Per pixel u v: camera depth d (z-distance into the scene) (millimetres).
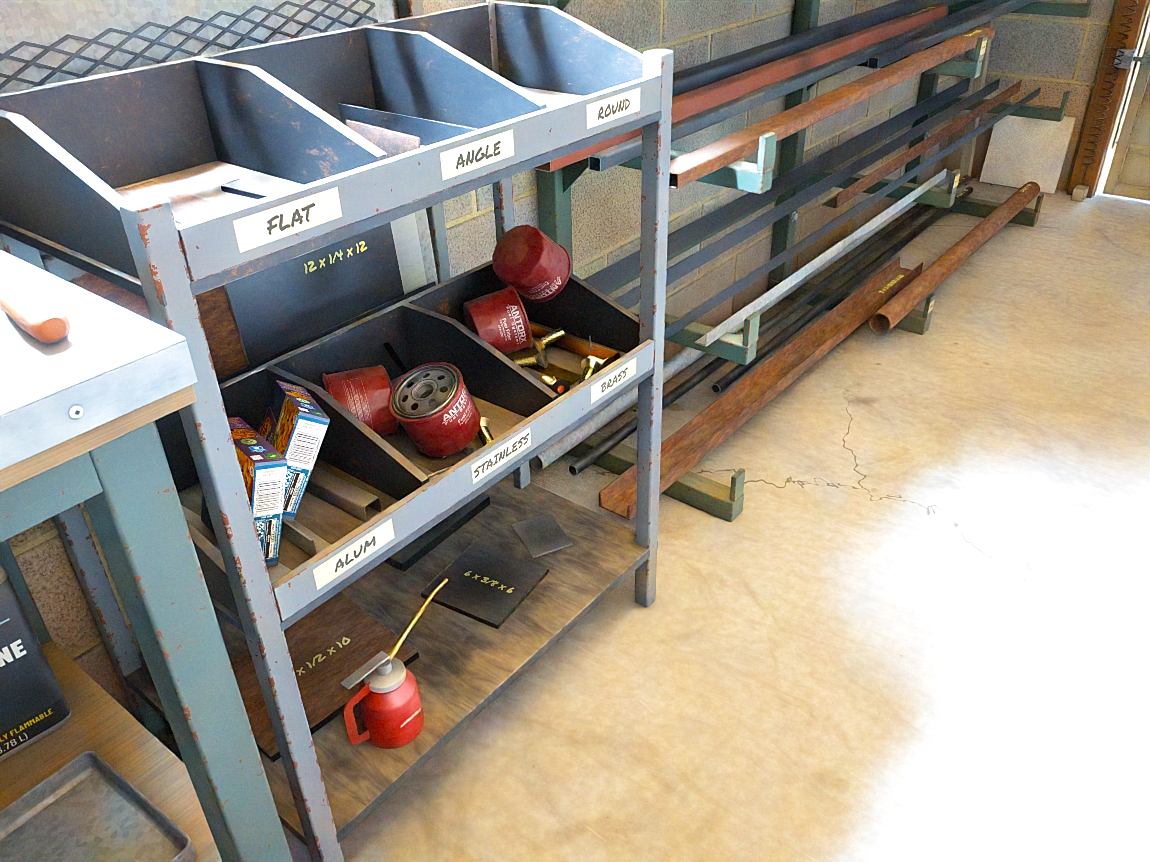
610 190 2013
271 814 888
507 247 1404
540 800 1337
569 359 1428
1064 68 3383
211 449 816
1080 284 2820
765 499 1936
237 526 867
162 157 999
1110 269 2911
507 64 1339
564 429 1260
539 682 1526
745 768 1374
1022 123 3527
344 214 849
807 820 1298
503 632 1432
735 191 2462
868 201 2272
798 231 2866
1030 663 1534
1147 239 3118
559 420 1243
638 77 1210
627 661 1561
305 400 1086
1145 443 2078
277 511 998
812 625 1621
